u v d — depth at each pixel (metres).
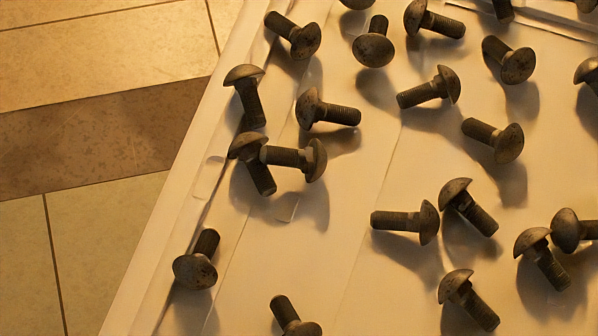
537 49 1.022
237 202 0.950
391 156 0.971
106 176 1.347
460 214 0.951
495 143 0.958
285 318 0.889
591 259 0.936
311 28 0.988
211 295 0.915
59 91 1.393
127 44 1.423
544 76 1.010
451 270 0.930
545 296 0.922
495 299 0.920
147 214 1.326
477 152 0.976
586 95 1.002
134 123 1.378
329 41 1.020
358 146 0.976
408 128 0.985
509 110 0.994
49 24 1.433
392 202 0.954
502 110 0.994
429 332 0.907
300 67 1.007
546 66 1.014
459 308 0.916
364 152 0.974
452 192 0.927
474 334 0.907
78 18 1.438
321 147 0.940
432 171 0.968
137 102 1.390
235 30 1.068
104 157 1.357
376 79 1.005
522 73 0.985
